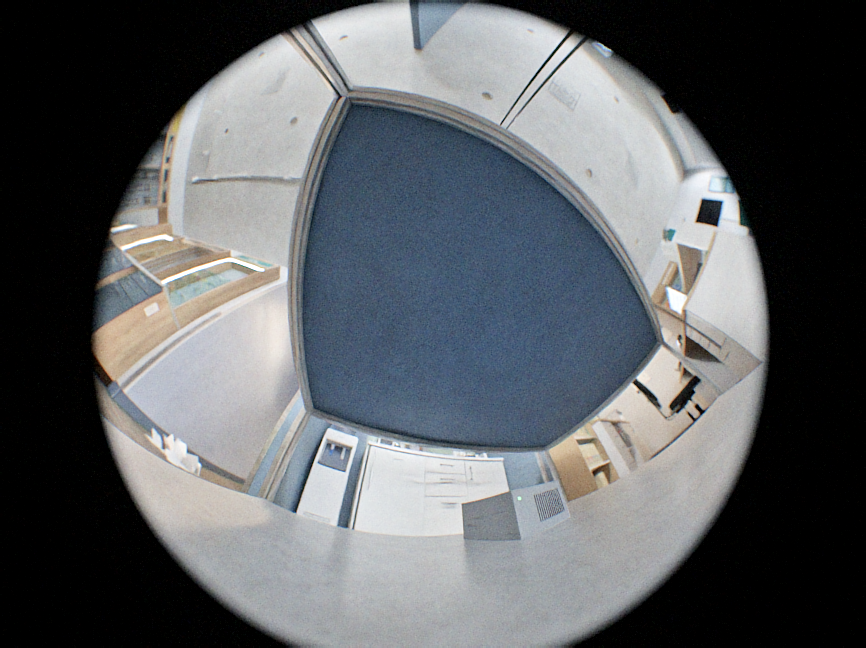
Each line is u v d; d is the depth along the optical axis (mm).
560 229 319
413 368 570
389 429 820
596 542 63
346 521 901
